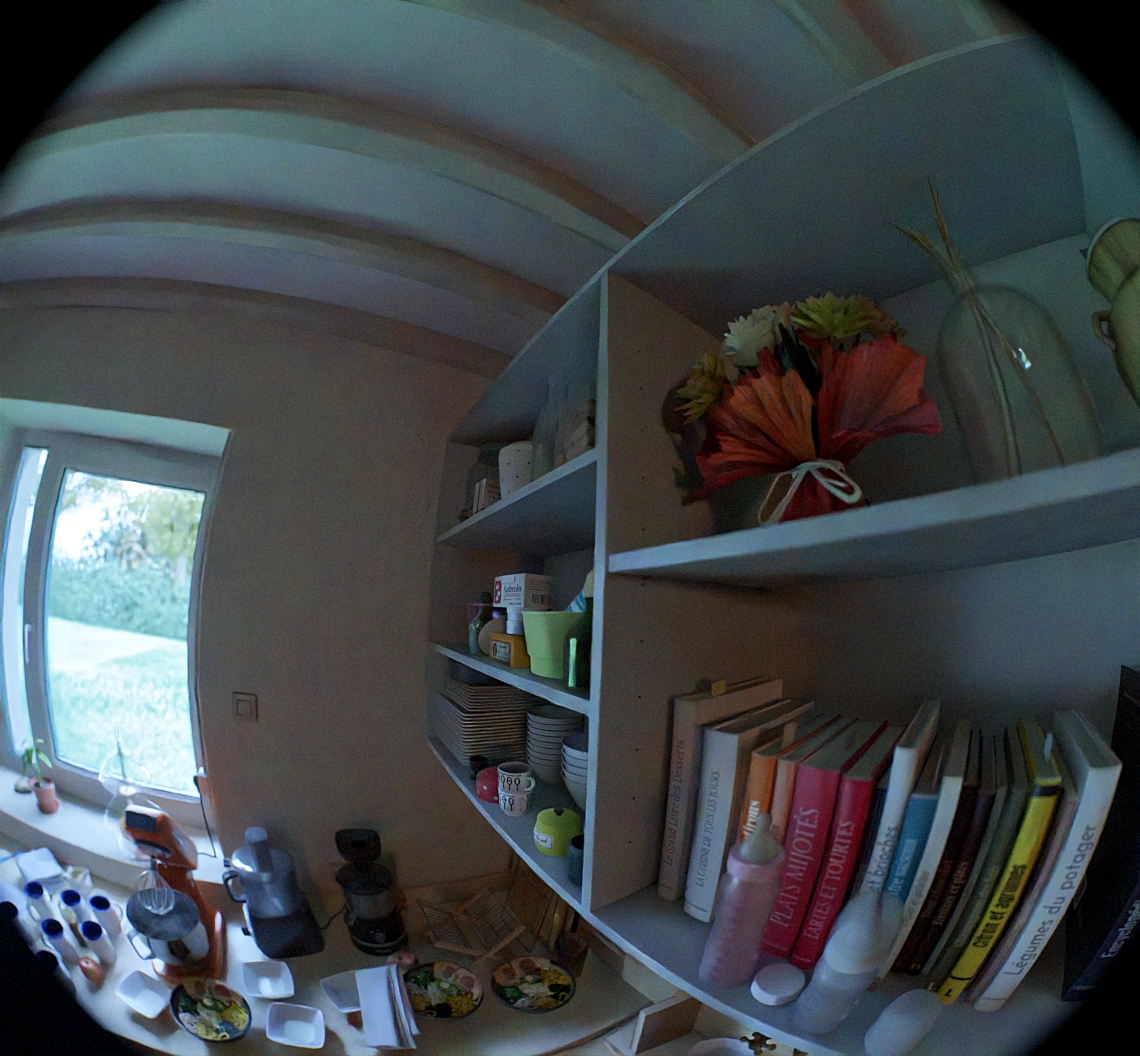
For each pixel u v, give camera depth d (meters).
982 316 0.184
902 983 0.099
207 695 0.672
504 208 0.687
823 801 0.244
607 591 0.405
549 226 0.748
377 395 1.078
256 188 0.445
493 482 0.885
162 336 0.634
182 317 0.673
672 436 0.506
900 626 0.419
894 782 0.205
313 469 0.946
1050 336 0.216
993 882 0.094
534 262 0.868
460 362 1.211
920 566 0.331
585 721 0.964
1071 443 0.215
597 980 0.581
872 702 0.428
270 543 0.852
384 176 0.542
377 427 1.070
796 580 0.469
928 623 0.384
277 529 0.868
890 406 0.268
